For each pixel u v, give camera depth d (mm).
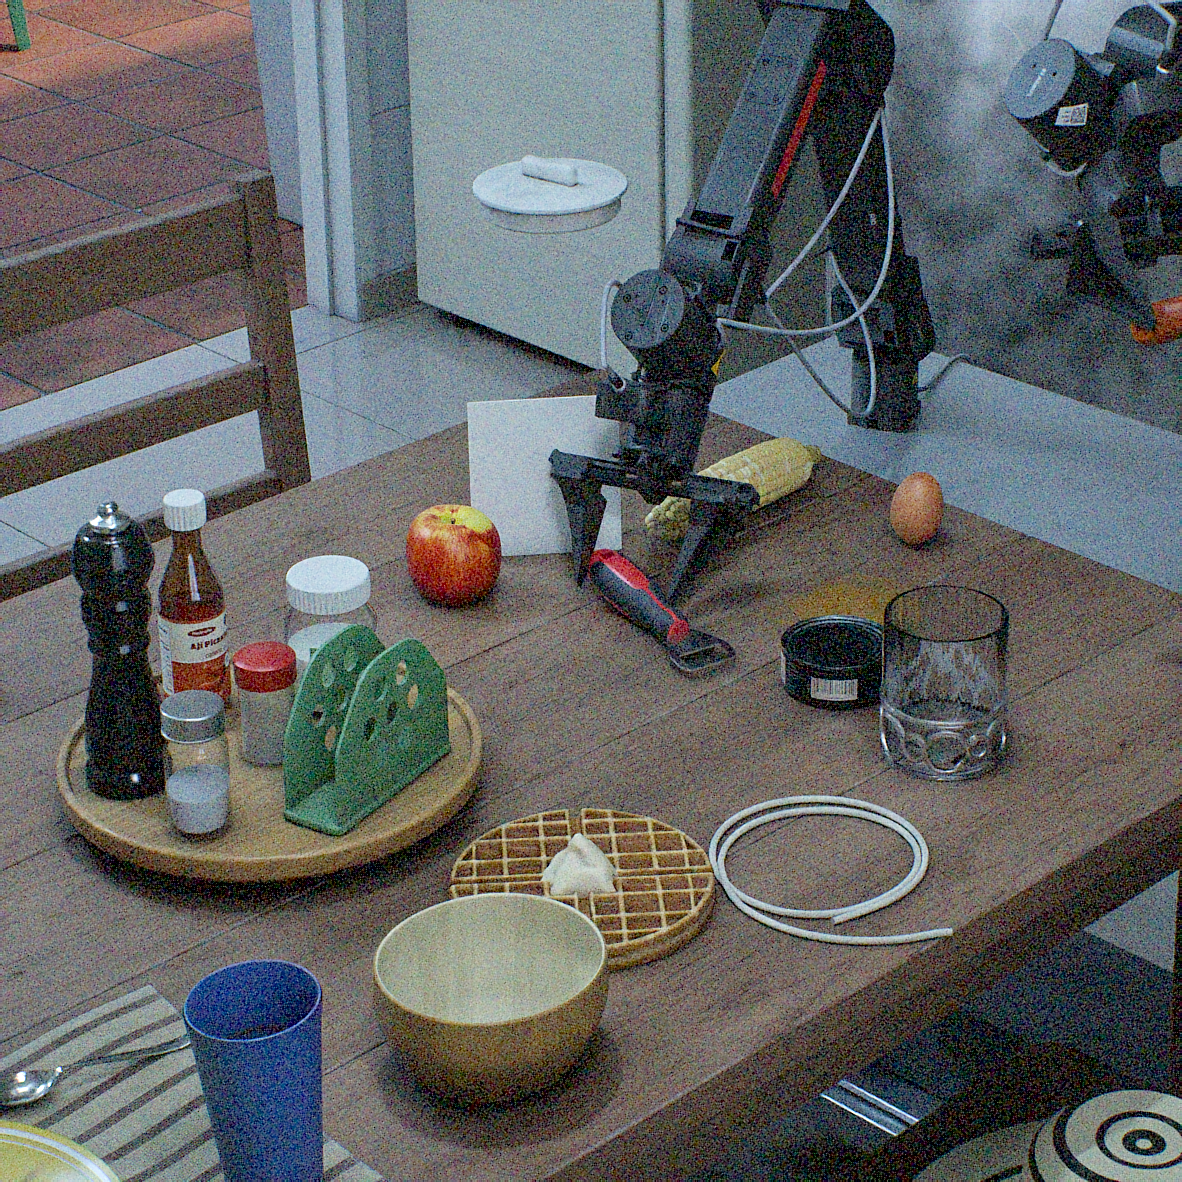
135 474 4687
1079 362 3780
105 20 6843
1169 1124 2189
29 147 6073
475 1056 1847
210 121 6198
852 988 1997
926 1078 2974
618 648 2421
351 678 2169
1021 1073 2458
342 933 2067
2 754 2292
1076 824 2172
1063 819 2178
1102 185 2247
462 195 5031
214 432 4821
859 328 2822
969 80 3664
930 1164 2328
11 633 2465
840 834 2166
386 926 2074
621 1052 1940
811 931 2057
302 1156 1792
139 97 6345
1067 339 3770
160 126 6173
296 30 5111
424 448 2768
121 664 2136
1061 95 2226
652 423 2401
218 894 2114
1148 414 3800
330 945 2055
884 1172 2349
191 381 2935
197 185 5854
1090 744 2271
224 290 5364
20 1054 1945
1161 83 2181
